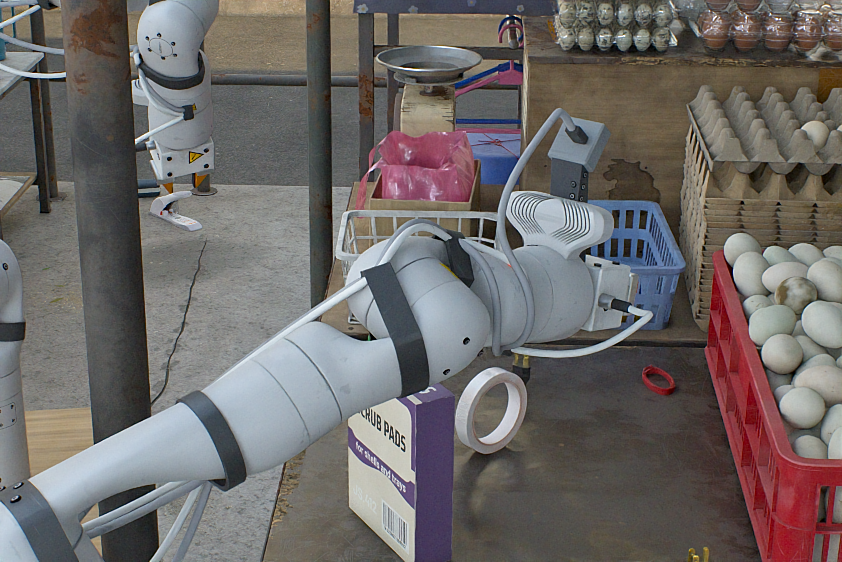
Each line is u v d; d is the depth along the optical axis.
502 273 1.108
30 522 0.917
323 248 3.159
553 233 1.177
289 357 1.007
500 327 1.096
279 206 5.489
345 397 1.013
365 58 2.893
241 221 5.334
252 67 7.441
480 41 8.027
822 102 2.367
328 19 2.999
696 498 1.734
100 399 1.203
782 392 1.665
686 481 1.770
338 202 5.538
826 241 2.108
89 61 1.102
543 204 1.179
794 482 1.513
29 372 4.164
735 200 2.093
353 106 6.786
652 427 1.897
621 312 1.230
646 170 2.415
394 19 3.885
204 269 4.899
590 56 2.353
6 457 1.881
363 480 1.659
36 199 5.525
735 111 2.291
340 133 6.382
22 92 6.950
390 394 1.041
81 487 0.937
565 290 1.153
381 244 1.065
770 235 2.109
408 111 2.548
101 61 1.104
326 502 1.717
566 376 2.034
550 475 1.780
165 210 5.334
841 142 2.060
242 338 4.392
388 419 1.578
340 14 8.549
